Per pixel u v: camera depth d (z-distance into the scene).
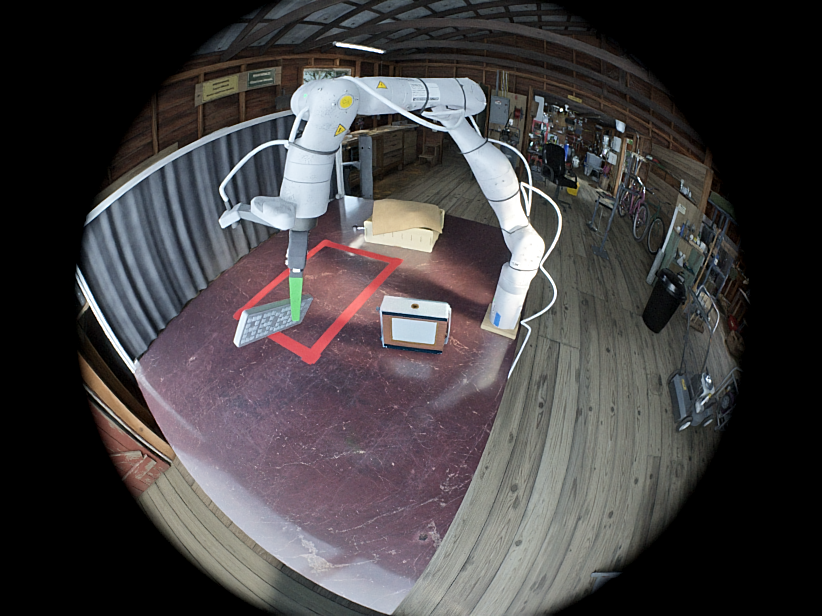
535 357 1.811
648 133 2.764
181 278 0.868
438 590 0.707
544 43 2.591
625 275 2.696
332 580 0.316
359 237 1.296
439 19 1.425
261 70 1.812
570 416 1.452
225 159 0.853
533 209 3.856
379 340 0.840
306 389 0.700
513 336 0.847
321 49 2.427
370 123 4.521
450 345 0.833
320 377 0.732
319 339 0.832
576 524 0.899
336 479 0.525
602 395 1.539
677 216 1.958
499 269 1.136
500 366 0.777
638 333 1.972
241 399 0.649
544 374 1.703
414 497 0.504
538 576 0.683
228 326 0.848
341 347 0.814
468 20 1.344
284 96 2.365
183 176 0.686
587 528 0.852
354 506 0.479
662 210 2.872
